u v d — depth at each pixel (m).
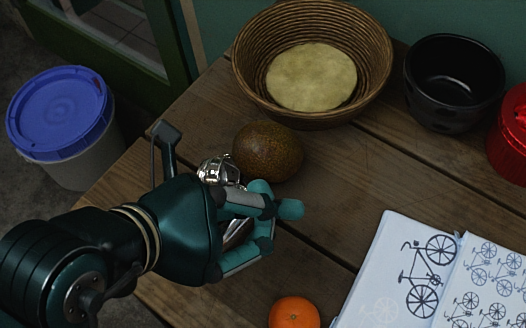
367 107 0.686
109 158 1.512
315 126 0.651
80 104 1.438
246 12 0.950
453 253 0.561
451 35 0.633
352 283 0.562
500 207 0.593
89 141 1.373
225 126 0.688
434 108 0.588
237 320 0.551
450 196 0.607
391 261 0.560
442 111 0.585
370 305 0.535
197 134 0.685
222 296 0.566
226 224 0.607
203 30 1.095
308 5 0.723
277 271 0.577
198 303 0.564
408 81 0.606
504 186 0.607
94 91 1.456
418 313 0.531
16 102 1.439
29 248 0.320
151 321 1.336
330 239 0.592
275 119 0.669
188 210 0.417
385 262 0.560
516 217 0.584
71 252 0.319
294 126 0.662
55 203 1.551
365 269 0.556
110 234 0.359
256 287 0.569
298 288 0.564
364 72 0.712
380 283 0.547
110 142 1.486
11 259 0.317
